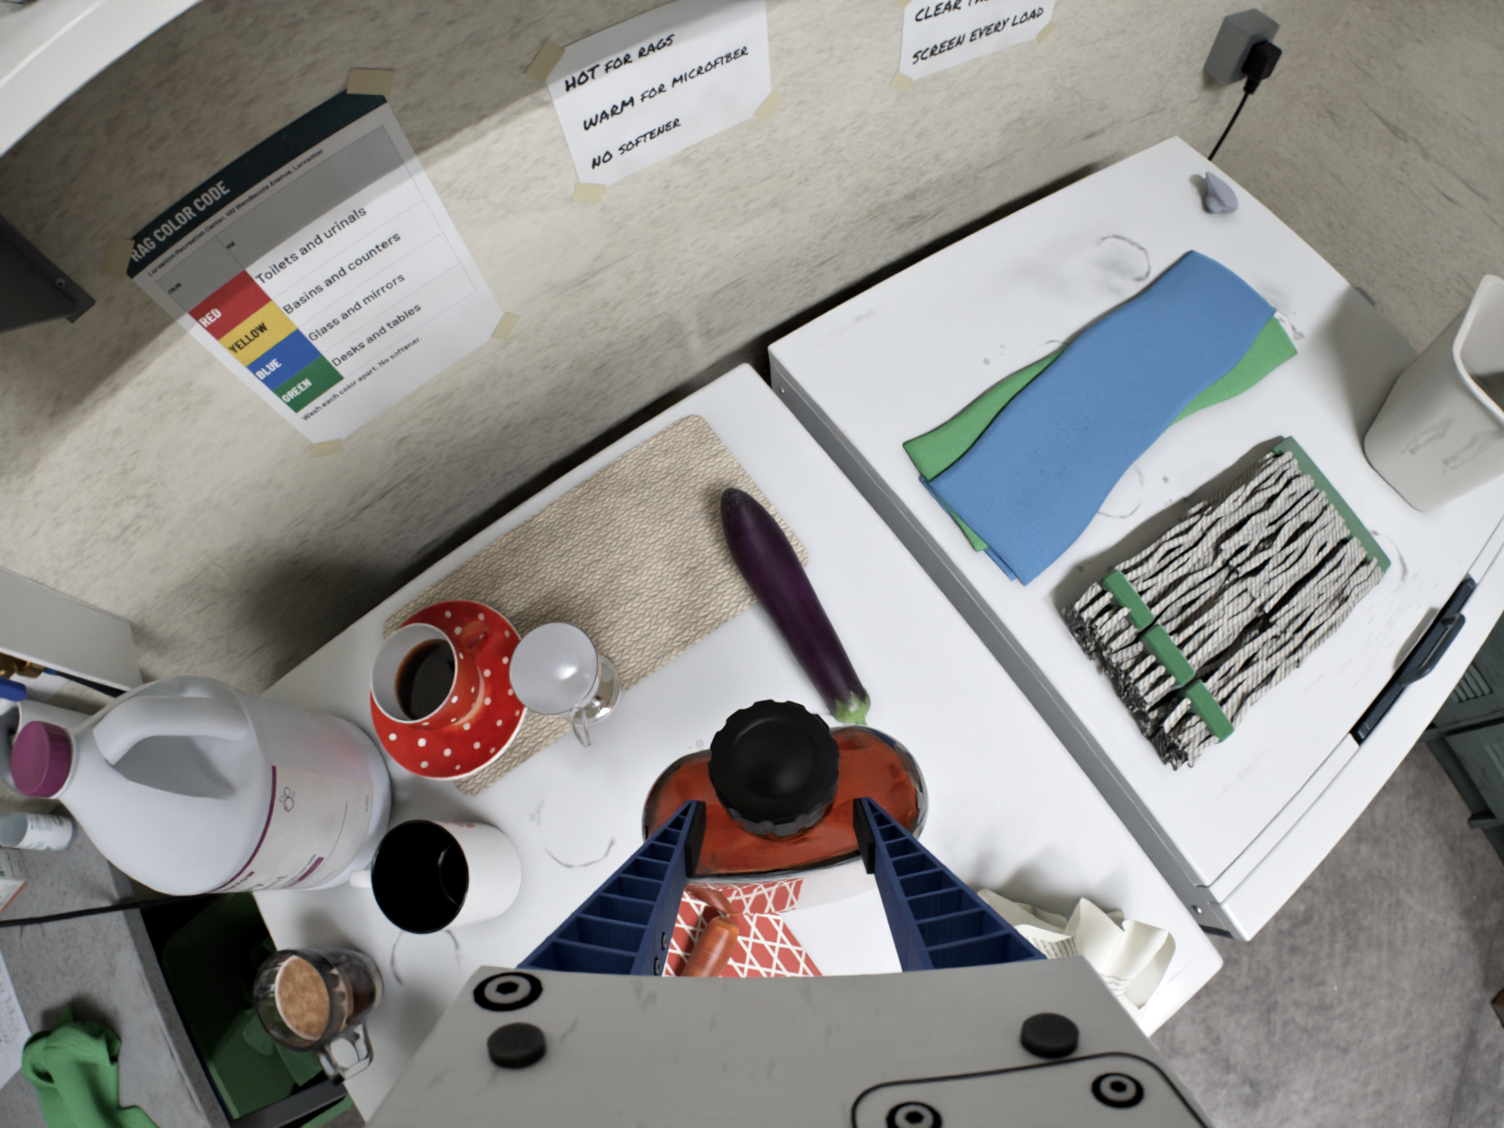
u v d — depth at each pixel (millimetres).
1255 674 519
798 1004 73
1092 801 538
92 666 481
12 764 275
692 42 486
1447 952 1272
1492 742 1193
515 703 565
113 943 597
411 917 460
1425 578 582
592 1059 63
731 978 79
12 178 249
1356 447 631
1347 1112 1178
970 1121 53
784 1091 59
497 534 636
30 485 394
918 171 789
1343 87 1092
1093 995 70
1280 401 651
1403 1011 1240
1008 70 711
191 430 477
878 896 524
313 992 447
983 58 674
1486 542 593
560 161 516
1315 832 515
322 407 555
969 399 661
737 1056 64
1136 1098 53
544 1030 67
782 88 578
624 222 611
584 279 640
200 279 392
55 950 591
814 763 167
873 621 595
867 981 77
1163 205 746
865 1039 66
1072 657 577
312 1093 735
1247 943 1339
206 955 1005
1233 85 1010
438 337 583
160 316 390
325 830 462
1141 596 561
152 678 641
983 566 606
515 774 565
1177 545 561
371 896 534
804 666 556
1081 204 746
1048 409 636
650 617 599
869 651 587
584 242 602
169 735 347
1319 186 1299
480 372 652
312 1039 434
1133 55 800
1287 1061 1240
